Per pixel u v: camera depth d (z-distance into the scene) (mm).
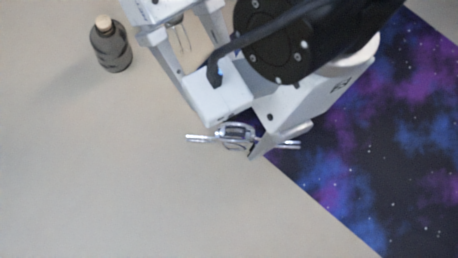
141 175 699
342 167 705
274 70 366
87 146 706
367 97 729
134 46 740
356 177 703
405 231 688
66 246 675
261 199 694
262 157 708
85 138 709
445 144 716
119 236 680
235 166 704
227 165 704
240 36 364
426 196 699
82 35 743
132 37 743
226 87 430
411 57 744
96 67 732
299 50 342
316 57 345
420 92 732
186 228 684
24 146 704
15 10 749
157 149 707
